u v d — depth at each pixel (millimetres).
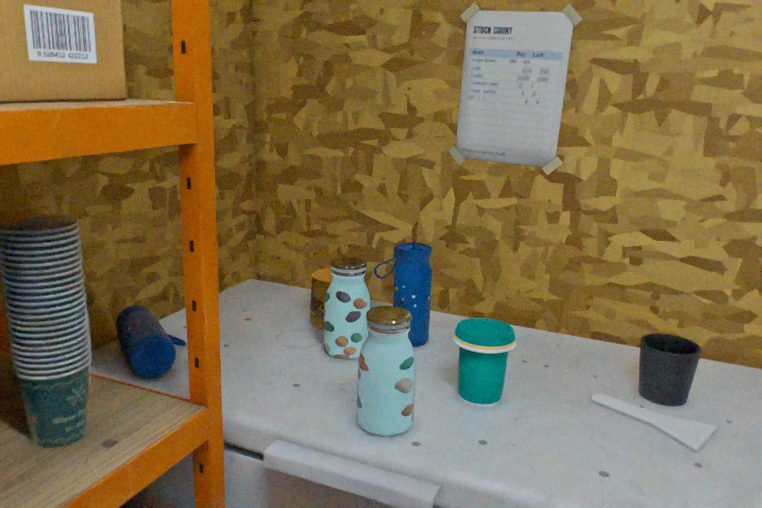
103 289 1210
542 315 1402
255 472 943
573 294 1364
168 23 1270
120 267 1242
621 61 1226
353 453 861
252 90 1555
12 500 641
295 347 1166
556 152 1312
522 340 1234
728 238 1222
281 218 1613
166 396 855
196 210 766
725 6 1140
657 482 805
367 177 1493
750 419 968
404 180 1458
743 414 982
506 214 1382
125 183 1224
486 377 958
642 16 1195
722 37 1153
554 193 1332
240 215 1580
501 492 786
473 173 1391
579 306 1365
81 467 697
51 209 1082
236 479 961
